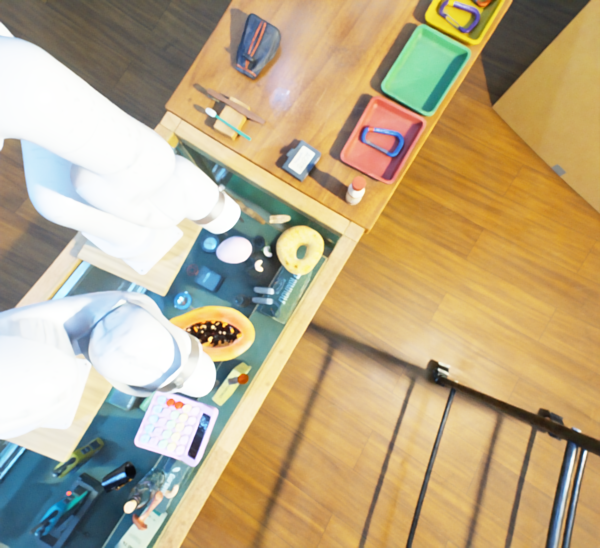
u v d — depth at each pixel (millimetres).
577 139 1638
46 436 735
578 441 853
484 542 1577
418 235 1764
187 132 848
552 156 1773
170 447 732
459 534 1578
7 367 321
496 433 1635
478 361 1678
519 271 1743
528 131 1786
